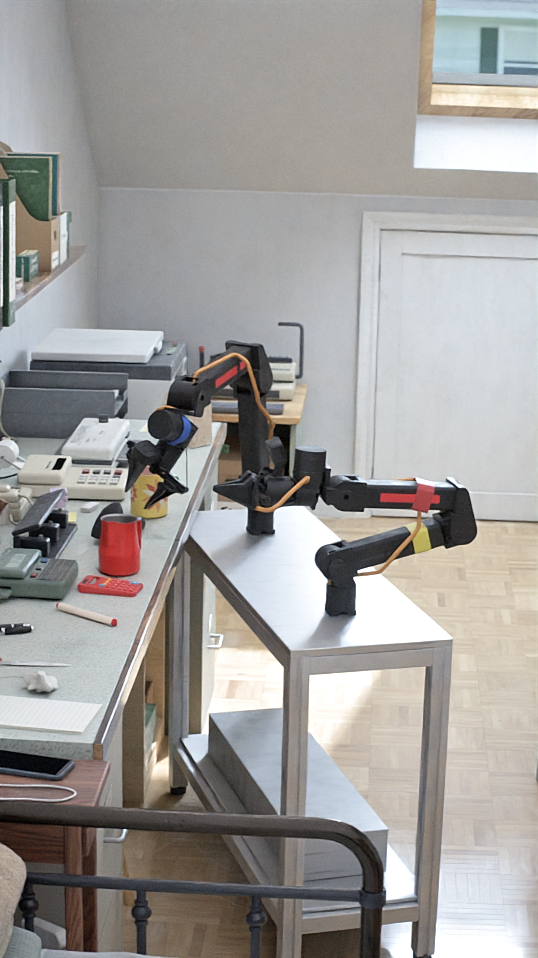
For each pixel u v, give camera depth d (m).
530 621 6.118
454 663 5.717
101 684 3.282
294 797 3.731
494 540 7.027
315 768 4.265
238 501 3.758
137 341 5.579
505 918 4.107
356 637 3.727
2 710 3.134
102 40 6.284
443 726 3.773
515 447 7.213
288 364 7.041
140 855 4.383
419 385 7.180
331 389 7.194
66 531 4.163
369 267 7.063
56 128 6.079
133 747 4.642
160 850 4.413
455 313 7.107
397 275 7.078
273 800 4.088
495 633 5.996
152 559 4.013
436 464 7.247
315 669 3.671
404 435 7.228
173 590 4.596
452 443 7.224
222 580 4.137
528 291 7.070
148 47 6.306
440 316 7.113
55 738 3.037
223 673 5.592
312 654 3.660
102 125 6.716
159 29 6.218
